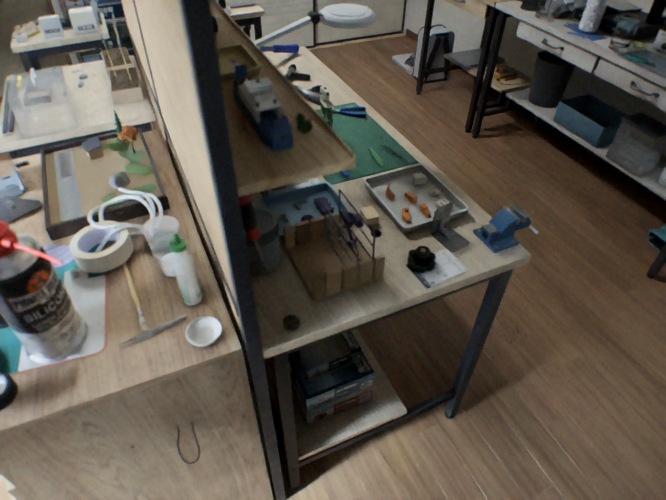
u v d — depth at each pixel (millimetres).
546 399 1549
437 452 1418
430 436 1455
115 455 836
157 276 908
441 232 1049
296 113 742
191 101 575
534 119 2917
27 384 733
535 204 2317
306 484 1346
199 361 771
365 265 903
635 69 1745
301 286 934
